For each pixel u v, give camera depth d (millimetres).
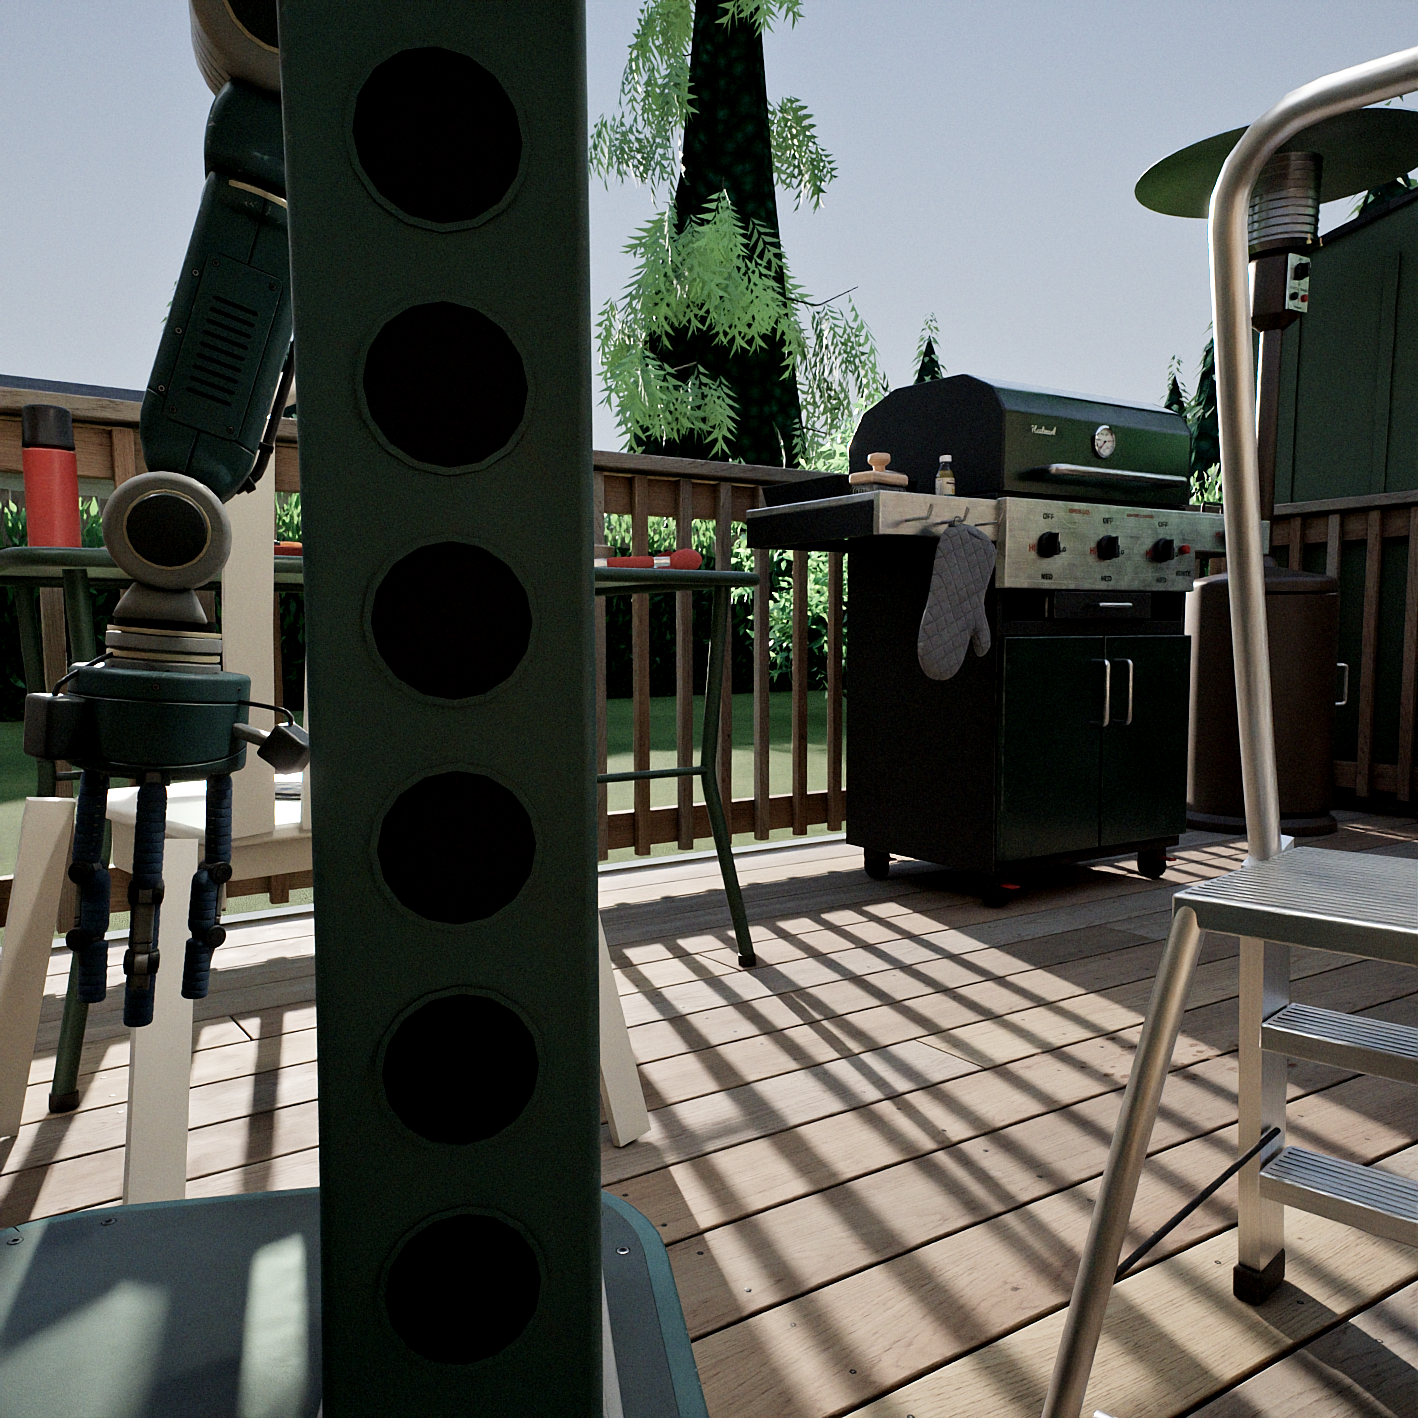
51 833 1411
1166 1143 1424
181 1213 724
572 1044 473
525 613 456
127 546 690
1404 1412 953
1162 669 2818
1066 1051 1727
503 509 452
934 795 2695
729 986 2038
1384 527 3874
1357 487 3969
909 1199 1280
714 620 2103
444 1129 467
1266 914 759
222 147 695
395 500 445
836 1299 1091
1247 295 828
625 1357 576
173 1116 1085
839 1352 1013
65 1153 1418
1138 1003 1950
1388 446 3887
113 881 2274
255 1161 1385
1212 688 3603
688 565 2093
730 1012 1899
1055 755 2621
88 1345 596
